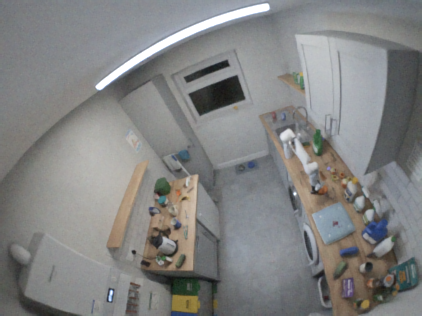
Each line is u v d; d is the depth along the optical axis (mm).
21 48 72
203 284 1547
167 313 1250
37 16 54
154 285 1316
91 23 157
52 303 355
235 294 1577
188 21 556
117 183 1544
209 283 1682
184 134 2264
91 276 676
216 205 2613
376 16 269
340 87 646
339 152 1349
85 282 617
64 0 65
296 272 1477
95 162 1338
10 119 183
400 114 375
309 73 932
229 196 2763
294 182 1433
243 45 1810
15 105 166
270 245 1882
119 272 882
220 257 2039
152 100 1880
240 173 3033
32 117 332
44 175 812
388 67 269
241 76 2268
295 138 1076
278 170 2521
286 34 1418
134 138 2032
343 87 624
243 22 1588
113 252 1179
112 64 629
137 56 772
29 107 248
